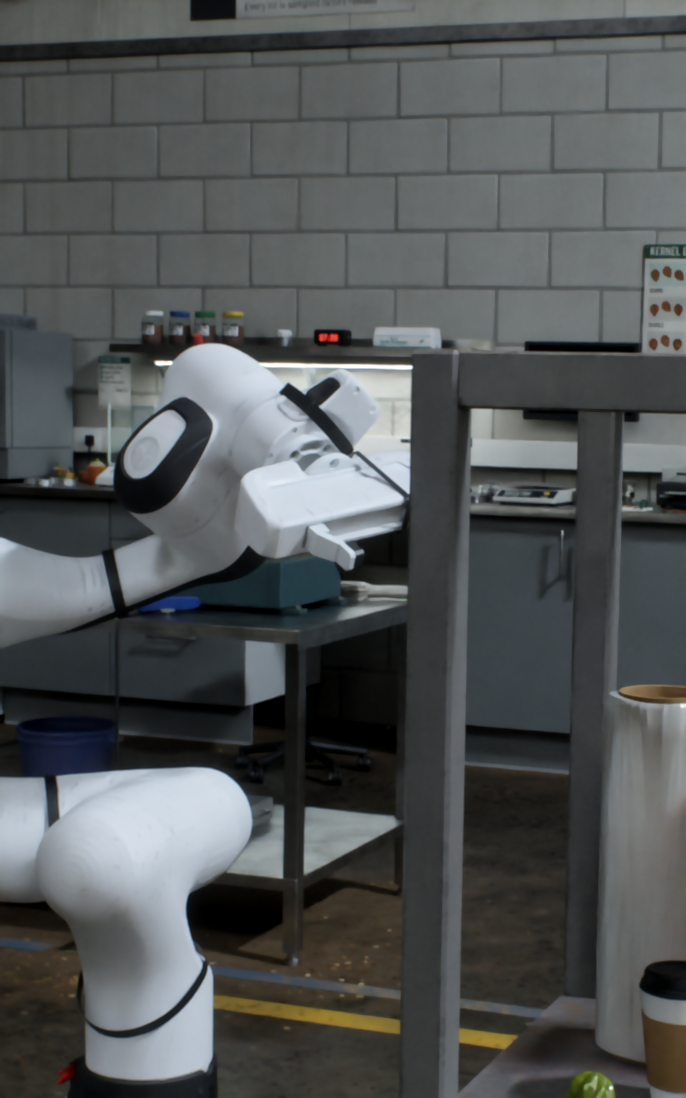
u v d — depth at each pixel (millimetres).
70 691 7016
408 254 7132
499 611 6435
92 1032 1621
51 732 4845
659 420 6875
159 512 1667
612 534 1700
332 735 7108
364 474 1640
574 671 1719
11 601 1720
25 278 7680
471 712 6502
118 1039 1604
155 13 7379
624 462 6877
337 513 1574
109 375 7586
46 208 7617
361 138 7149
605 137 6843
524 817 5785
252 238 7334
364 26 7103
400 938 4458
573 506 6502
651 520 6190
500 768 6547
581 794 1728
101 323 7585
